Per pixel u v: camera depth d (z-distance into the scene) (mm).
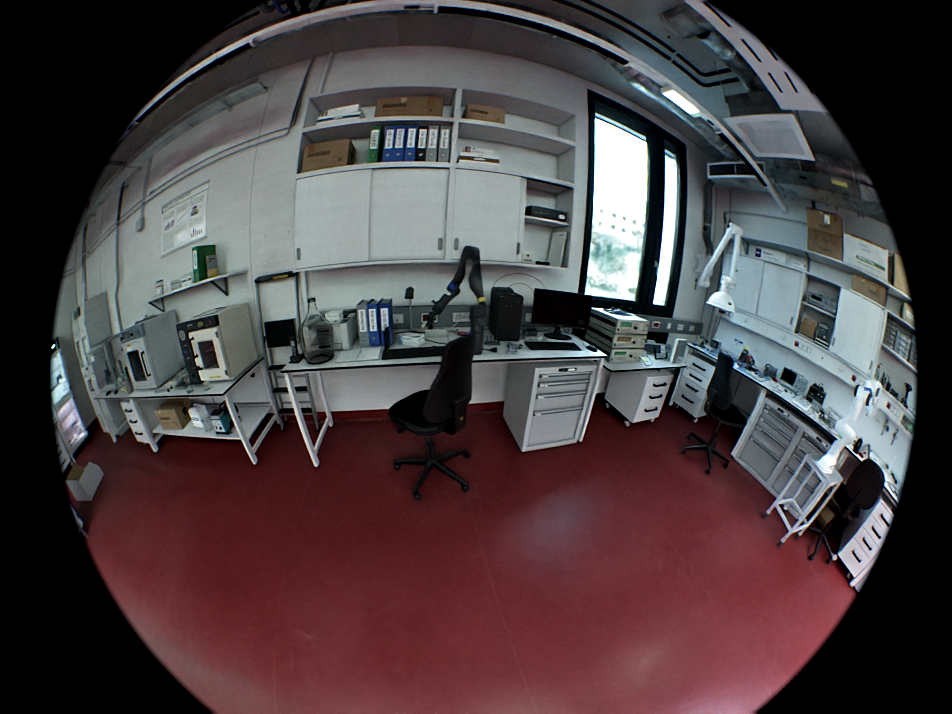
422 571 1217
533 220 1909
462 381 1530
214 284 1419
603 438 2445
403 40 924
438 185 1559
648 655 640
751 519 1251
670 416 2820
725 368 1686
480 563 1300
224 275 1345
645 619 854
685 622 745
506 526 1557
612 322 2141
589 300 2135
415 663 707
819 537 610
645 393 2374
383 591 1059
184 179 882
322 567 1098
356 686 511
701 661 460
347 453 2046
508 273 2267
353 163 1472
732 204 2061
